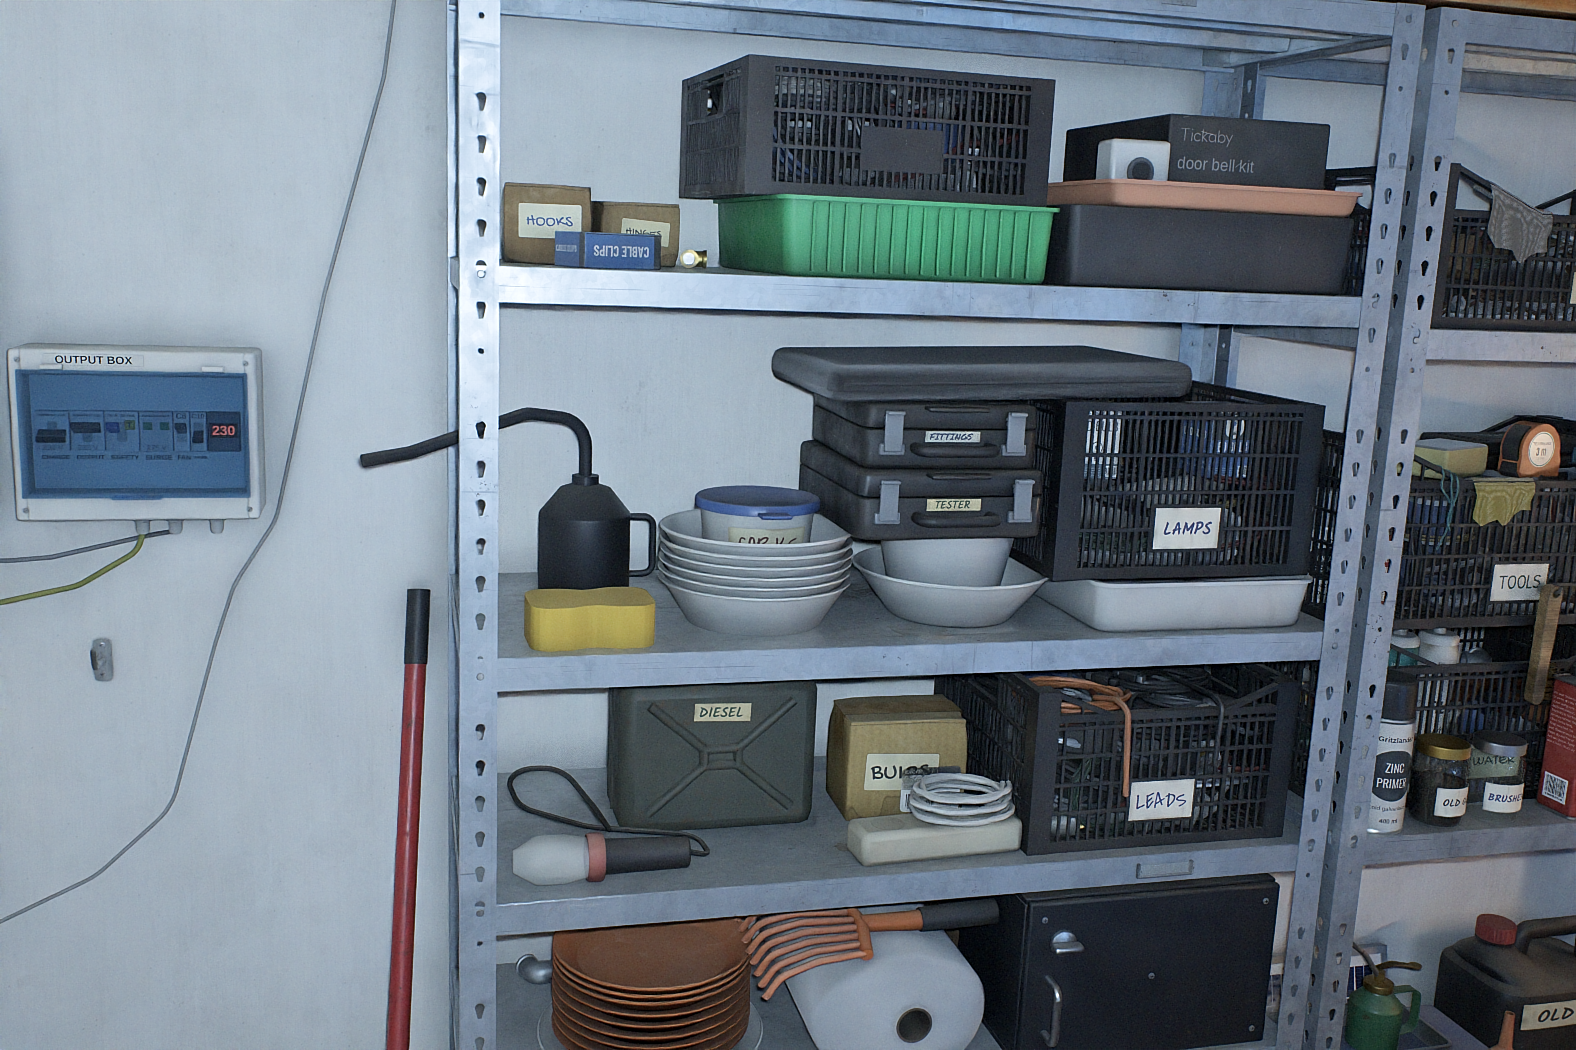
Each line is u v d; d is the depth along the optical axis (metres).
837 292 1.441
